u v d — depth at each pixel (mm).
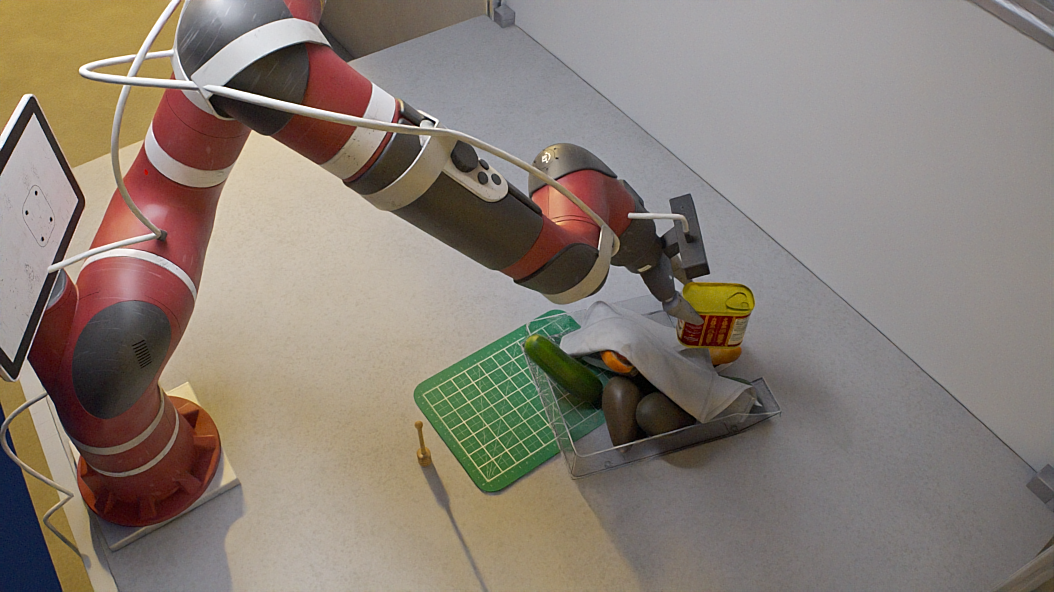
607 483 1148
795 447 1196
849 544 1099
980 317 1153
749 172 1446
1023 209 1018
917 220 1177
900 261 1240
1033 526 1121
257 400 1210
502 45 1829
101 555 1044
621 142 1626
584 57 1715
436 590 1039
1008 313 1108
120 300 832
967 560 1086
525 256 790
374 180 692
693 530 1107
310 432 1180
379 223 1455
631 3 1505
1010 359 1138
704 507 1130
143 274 854
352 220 1457
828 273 1389
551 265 804
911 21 1036
